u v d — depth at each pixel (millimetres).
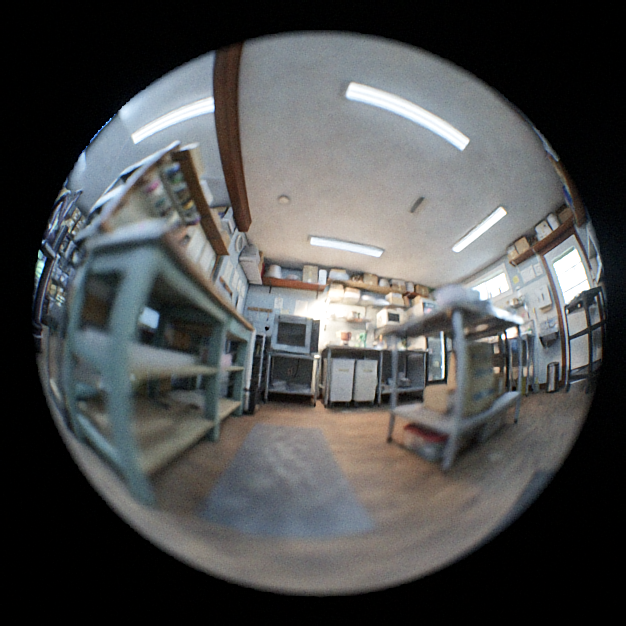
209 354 940
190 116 511
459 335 667
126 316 263
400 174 1332
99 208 323
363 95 548
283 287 3333
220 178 1429
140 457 212
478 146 615
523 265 1510
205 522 161
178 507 165
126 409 210
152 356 415
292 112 780
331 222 2209
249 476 529
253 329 1639
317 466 717
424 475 512
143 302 740
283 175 1500
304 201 1875
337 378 2297
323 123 901
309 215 2106
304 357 2365
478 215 1464
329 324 3276
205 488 342
